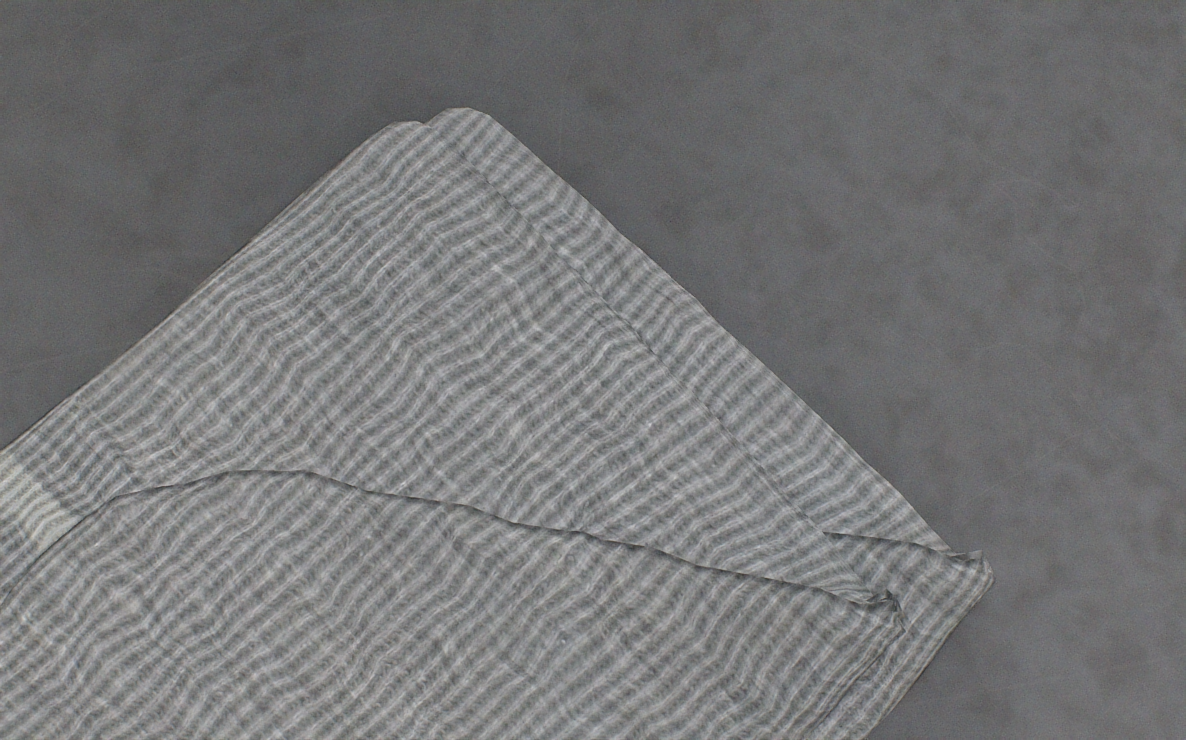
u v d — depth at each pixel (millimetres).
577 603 436
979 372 462
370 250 456
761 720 428
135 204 468
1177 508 457
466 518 440
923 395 461
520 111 472
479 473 445
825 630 426
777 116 472
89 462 452
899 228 468
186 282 465
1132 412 461
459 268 452
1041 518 457
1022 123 472
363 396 450
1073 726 449
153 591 442
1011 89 473
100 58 473
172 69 473
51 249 466
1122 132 472
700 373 454
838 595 432
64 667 440
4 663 442
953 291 465
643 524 442
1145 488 458
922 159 470
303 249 459
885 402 461
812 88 473
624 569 435
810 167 470
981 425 460
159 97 472
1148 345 463
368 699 438
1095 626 453
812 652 426
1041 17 476
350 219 458
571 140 471
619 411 446
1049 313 464
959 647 452
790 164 470
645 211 468
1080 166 470
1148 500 458
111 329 463
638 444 444
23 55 473
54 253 466
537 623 436
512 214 456
